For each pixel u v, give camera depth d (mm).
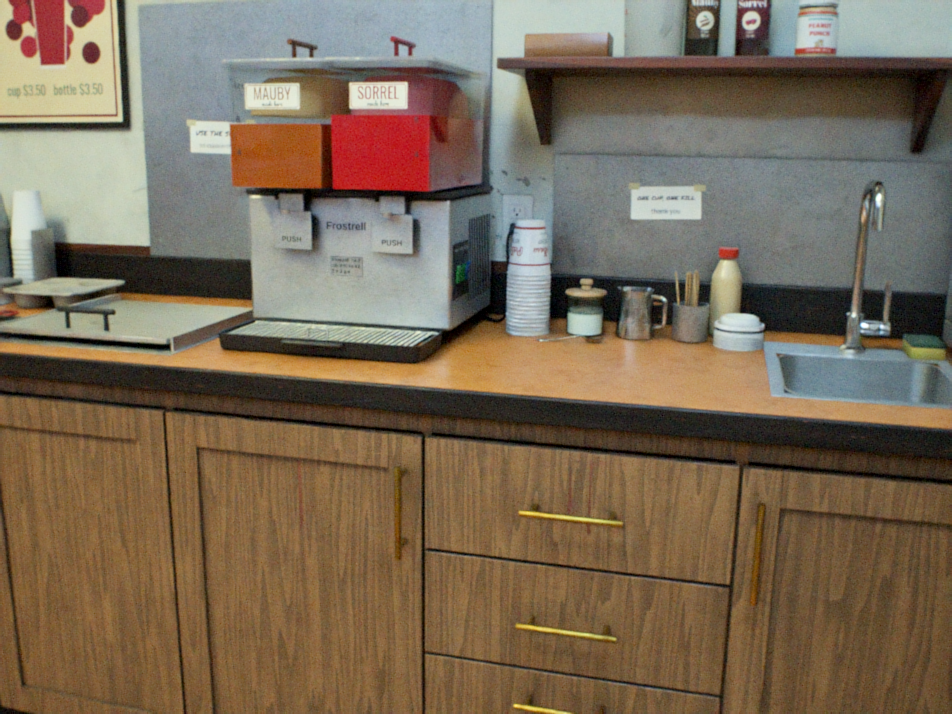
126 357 1733
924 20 1855
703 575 1511
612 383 1587
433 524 1620
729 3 1945
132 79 2343
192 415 1704
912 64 1663
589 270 2133
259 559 1739
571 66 1822
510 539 1588
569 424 1491
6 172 2498
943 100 1876
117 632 1866
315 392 1598
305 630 1745
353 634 1719
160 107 2330
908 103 1895
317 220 1869
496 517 1586
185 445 1721
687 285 1916
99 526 1823
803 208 1984
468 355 1782
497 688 1654
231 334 1787
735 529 1501
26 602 1915
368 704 1743
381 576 1678
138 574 1822
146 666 1865
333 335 1802
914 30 1864
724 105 1990
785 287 2018
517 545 1587
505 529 1586
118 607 1852
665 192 2053
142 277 2433
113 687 1900
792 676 1515
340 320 1901
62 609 1893
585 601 1575
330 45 2183
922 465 1405
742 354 1817
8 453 1846
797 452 1450
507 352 1811
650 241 2083
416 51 2133
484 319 2143
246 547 1741
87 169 2430
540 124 2019
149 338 1776
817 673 1503
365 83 1687
